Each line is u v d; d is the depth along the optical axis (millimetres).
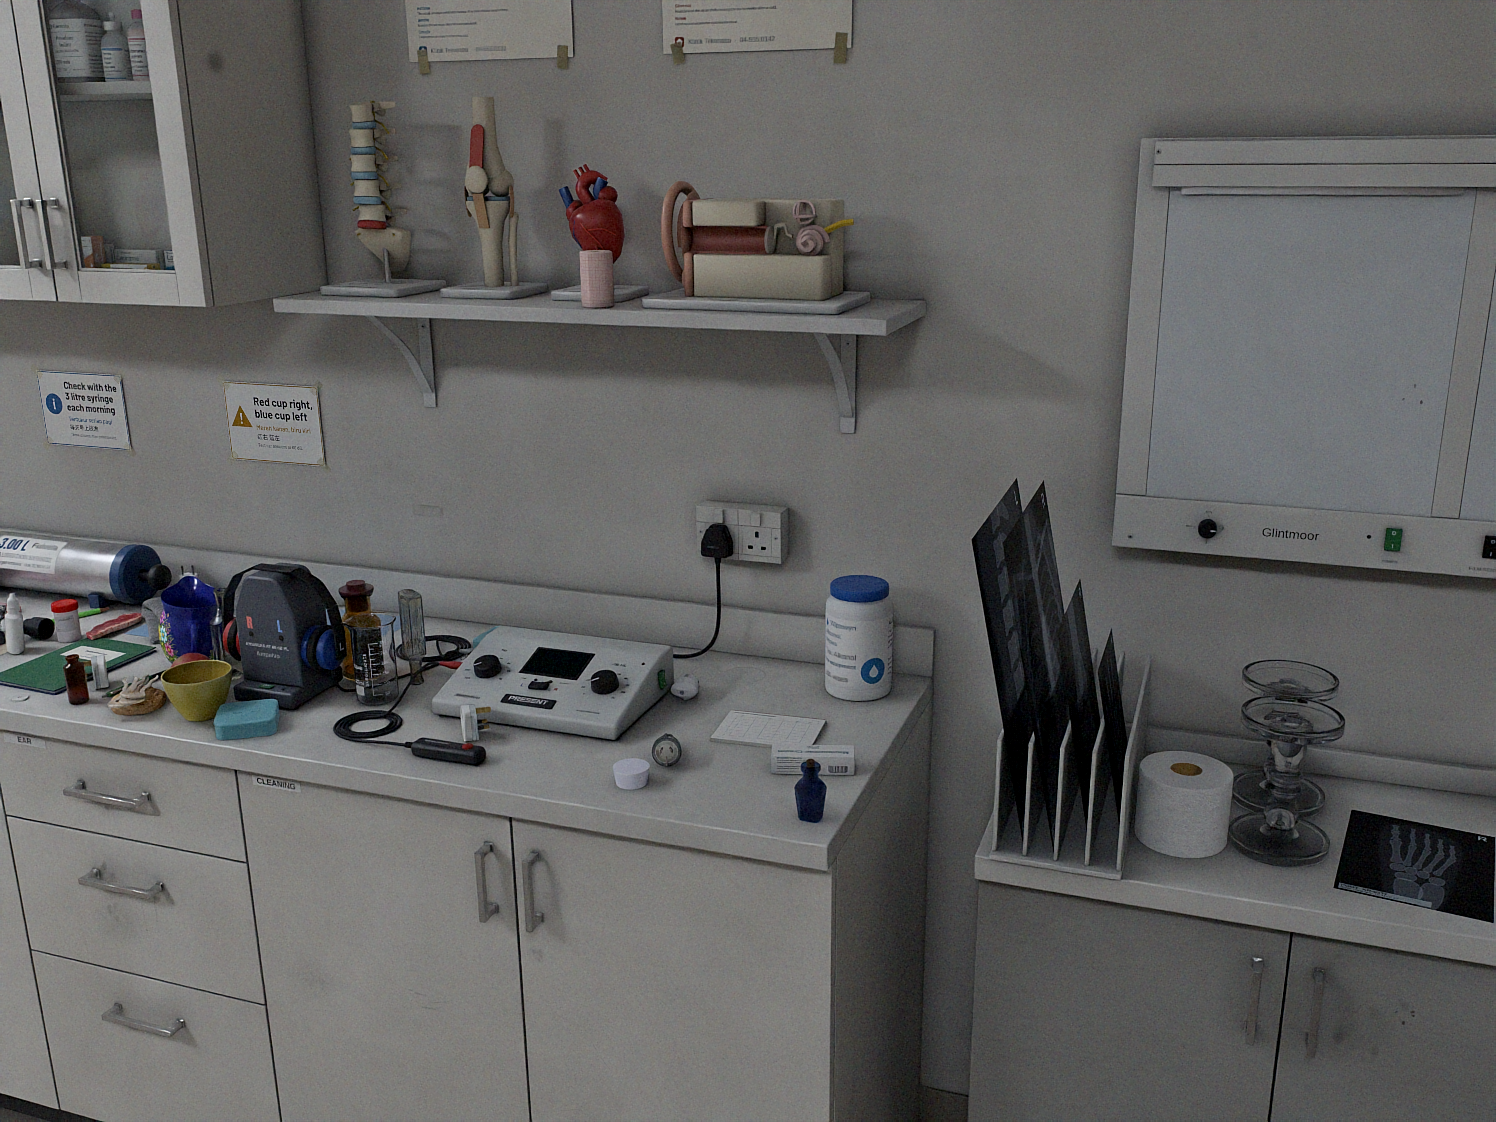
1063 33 1903
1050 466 2077
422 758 1949
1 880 2287
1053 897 1837
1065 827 1857
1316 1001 1718
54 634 2460
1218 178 1814
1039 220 1983
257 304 2487
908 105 2001
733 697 2152
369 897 2015
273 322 2486
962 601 2185
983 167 1989
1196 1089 1844
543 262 2270
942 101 1983
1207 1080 1834
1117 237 1953
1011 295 2026
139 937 2210
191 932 2165
